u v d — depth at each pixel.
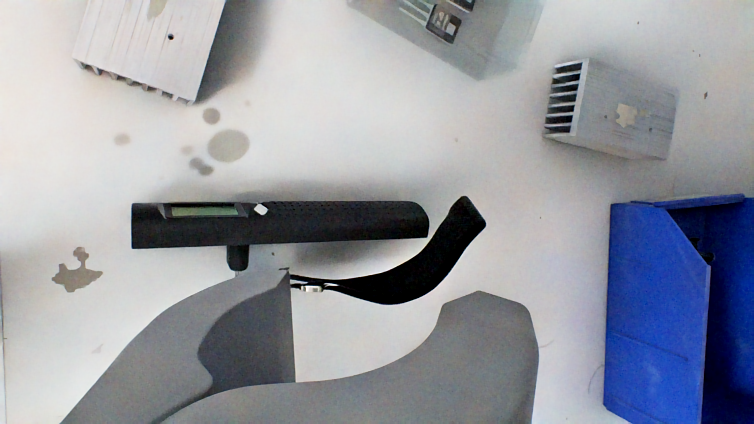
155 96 0.248
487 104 0.328
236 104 0.264
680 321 0.337
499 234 0.343
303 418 0.090
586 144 0.349
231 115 0.264
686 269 0.330
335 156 0.290
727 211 0.401
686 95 0.403
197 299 0.138
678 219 0.408
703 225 0.419
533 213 0.353
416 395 0.096
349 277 0.302
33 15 0.225
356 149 0.294
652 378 0.359
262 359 0.150
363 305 0.308
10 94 0.225
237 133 0.266
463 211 0.236
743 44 0.425
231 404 0.094
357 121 0.293
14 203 0.230
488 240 0.340
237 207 0.254
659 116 0.350
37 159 0.232
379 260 0.308
